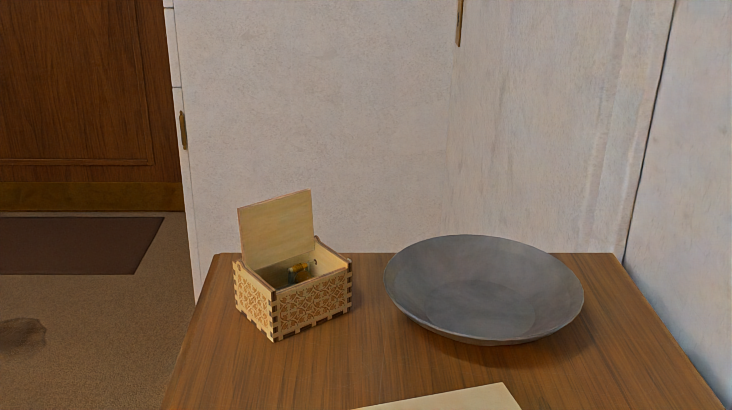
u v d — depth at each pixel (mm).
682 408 399
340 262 471
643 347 451
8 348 1876
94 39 2361
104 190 2602
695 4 470
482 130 1063
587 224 624
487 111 1026
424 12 1371
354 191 1534
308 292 451
